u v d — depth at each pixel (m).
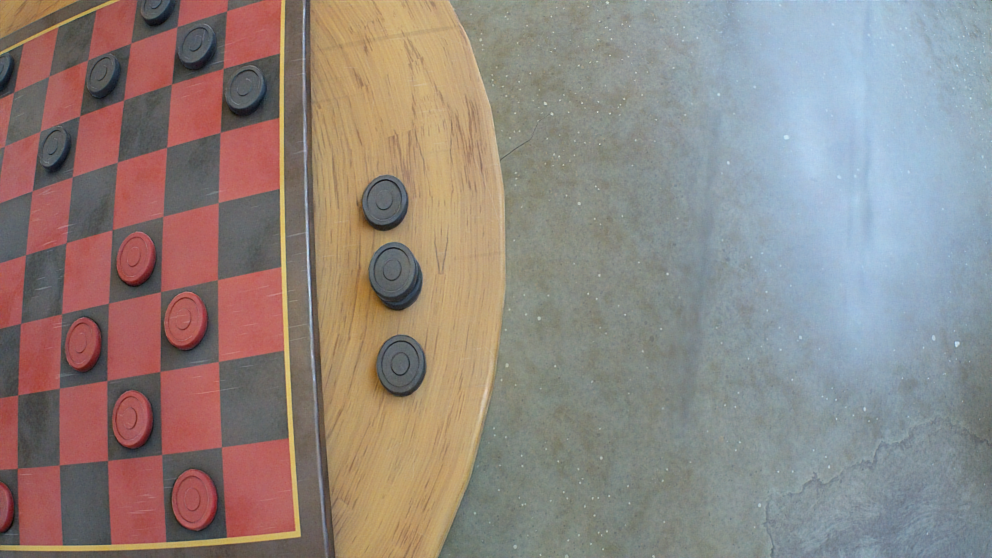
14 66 0.472
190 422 0.385
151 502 0.372
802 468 1.061
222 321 0.401
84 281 0.414
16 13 0.511
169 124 0.442
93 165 0.438
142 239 0.411
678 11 1.308
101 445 0.383
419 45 0.465
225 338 0.398
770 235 1.173
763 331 1.128
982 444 1.041
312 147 0.448
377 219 0.423
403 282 0.403
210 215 0.421
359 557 0.376
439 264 0.421
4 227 0.430
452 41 0.465
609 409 1.107
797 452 1.069
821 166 1.206
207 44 0.449
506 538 1.060
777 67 1.267
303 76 0.445
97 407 0.390
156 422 0.386
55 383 0.395
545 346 1.140
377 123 0.450
